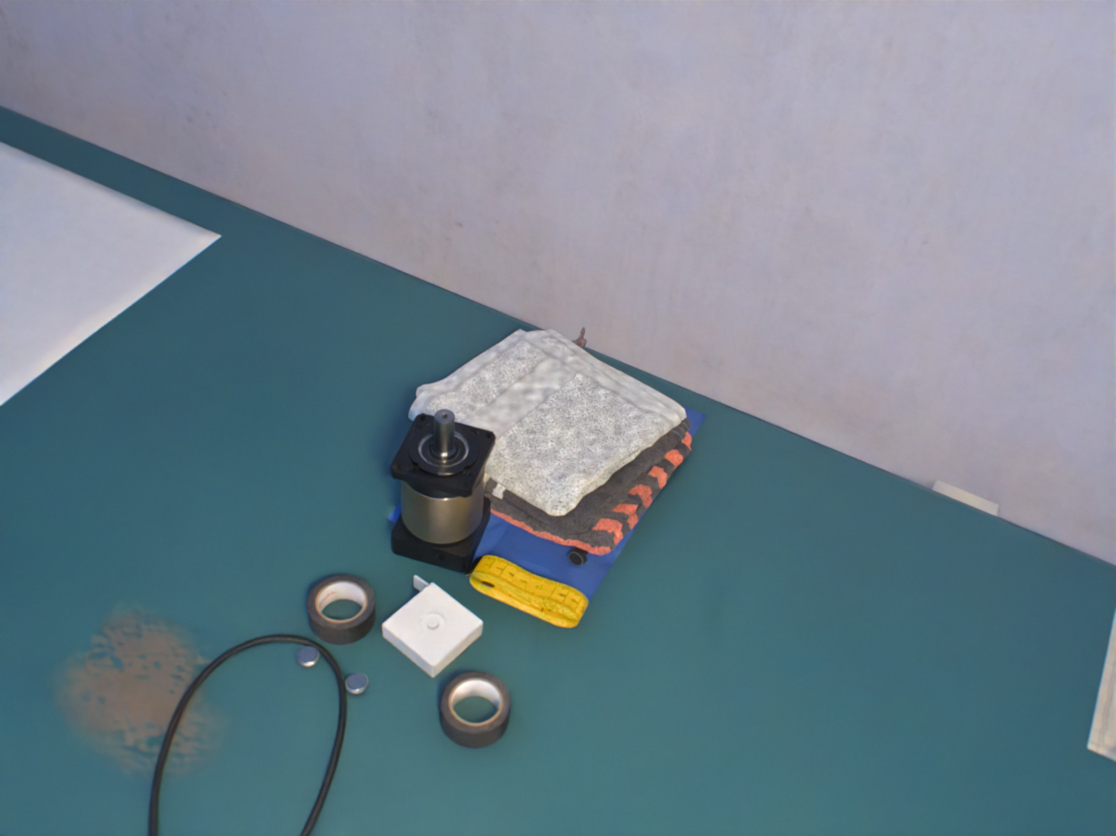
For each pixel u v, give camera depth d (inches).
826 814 29.37
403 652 31.60
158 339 39.62
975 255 38.49
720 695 31.57
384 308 41.75
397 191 49.33
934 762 30.67
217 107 51.43
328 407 38.02
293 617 32.19
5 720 29.31
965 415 42.55
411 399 38.60
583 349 41.18
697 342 46.52
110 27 51.56
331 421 37.58
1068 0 32.44
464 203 47.92
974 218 37.71
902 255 39.77
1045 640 33.79
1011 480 43.34
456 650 31.44
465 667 31.52
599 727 30.57
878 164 38.15
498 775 29.37
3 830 27.34
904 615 34.00
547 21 40.79
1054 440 41.39
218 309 40.96
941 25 34.49
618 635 32.67
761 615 33.57
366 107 47.26
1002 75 34.53
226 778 28.71
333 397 38.36
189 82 51.31
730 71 38.63
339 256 43.64
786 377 45.45
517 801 28.93
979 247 38.24
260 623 31.96
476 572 32.82
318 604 31.68
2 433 36.05
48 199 44.60
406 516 33.07
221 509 34.66
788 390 45.80
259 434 36.92
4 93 58.15
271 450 36.48
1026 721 31.80
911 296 40.58
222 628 31.75
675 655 32.36
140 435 36.47
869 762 30.51
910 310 40.95
